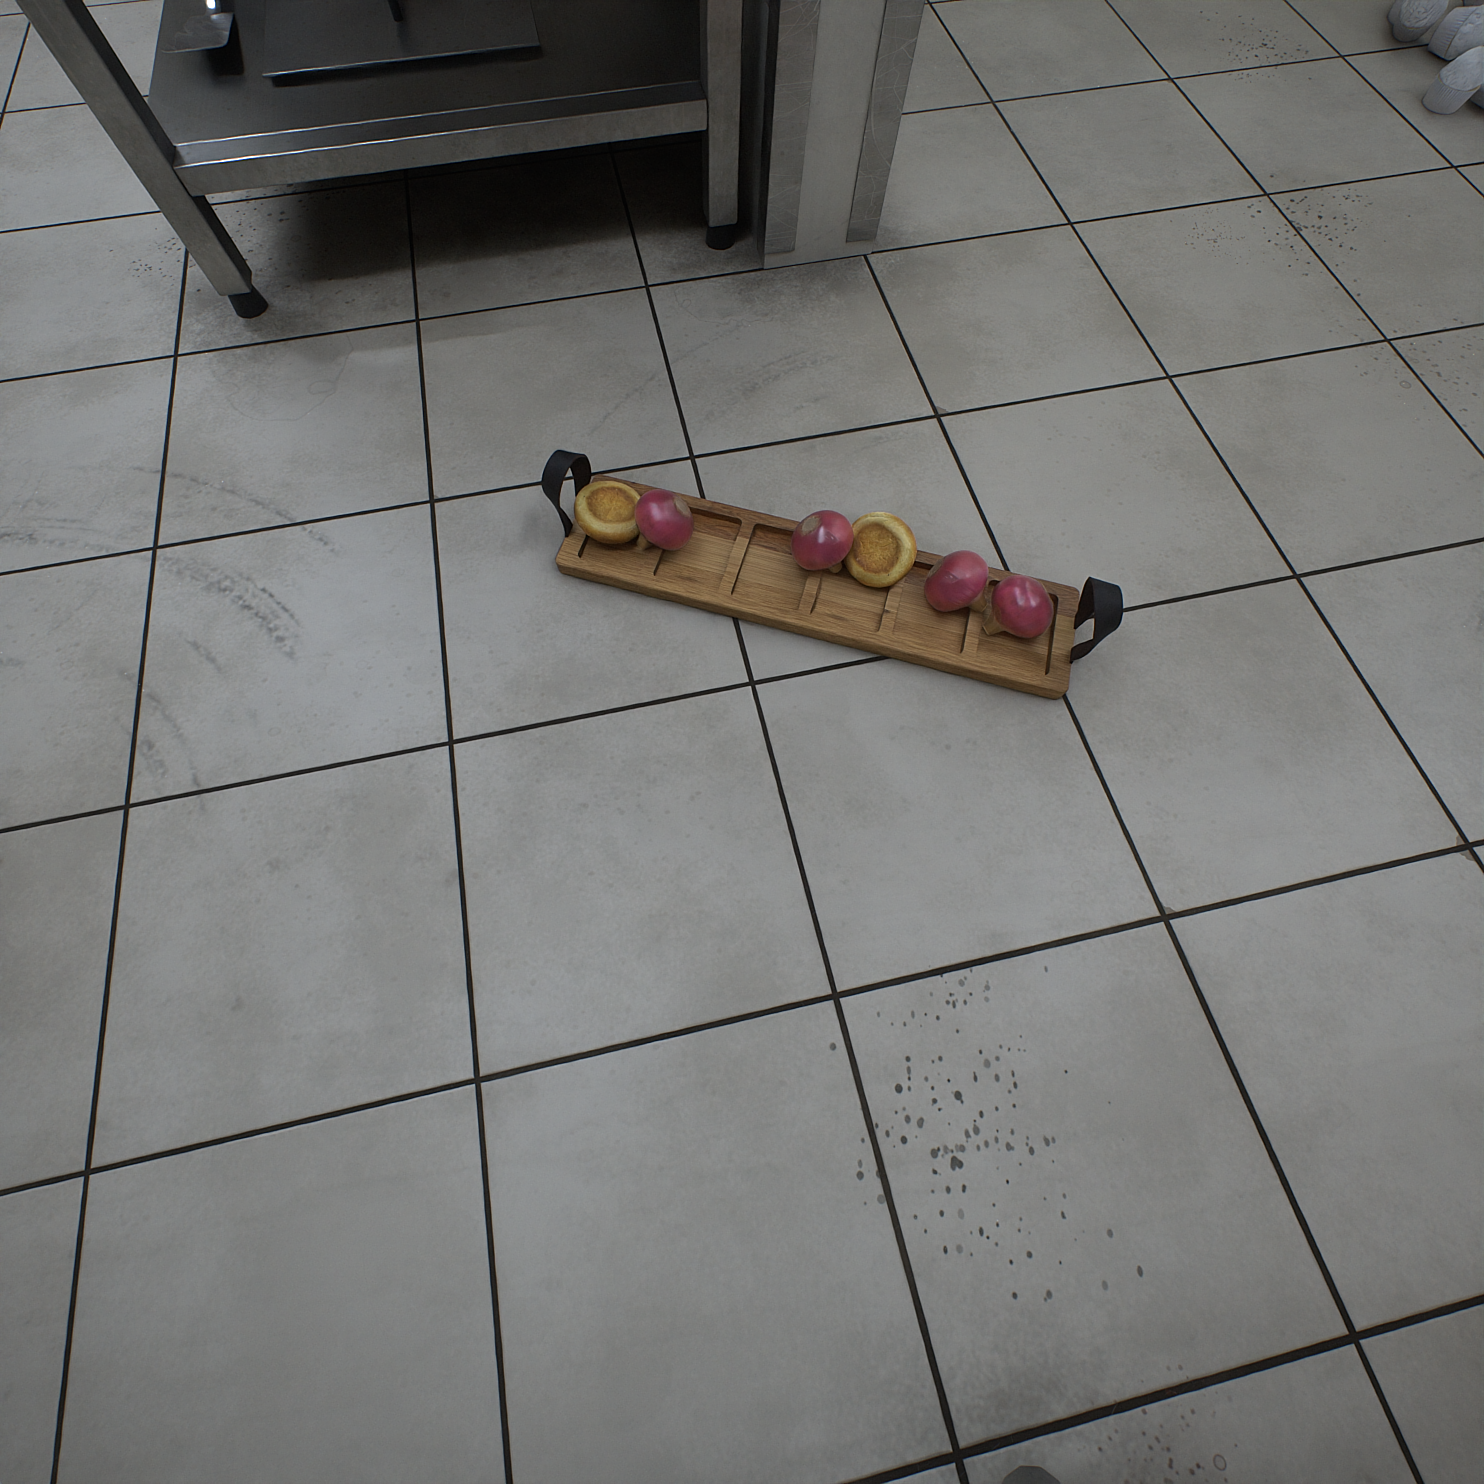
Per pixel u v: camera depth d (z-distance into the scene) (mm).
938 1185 531
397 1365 490
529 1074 560
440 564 748
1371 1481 466
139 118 699
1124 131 1046
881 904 611
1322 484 789
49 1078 559
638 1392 484
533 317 894
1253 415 829
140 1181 532
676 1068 561
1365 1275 509
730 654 706
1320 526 767
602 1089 556
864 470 797
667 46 827
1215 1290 506
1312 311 897
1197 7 1181
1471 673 697
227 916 607
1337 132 1045
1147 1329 497
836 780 655
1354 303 903
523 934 601
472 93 790
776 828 637
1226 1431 476
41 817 641
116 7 1183
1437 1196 528
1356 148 1030
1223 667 700
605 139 799
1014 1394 483
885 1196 528
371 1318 500
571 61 814
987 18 1168
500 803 646
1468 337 879
